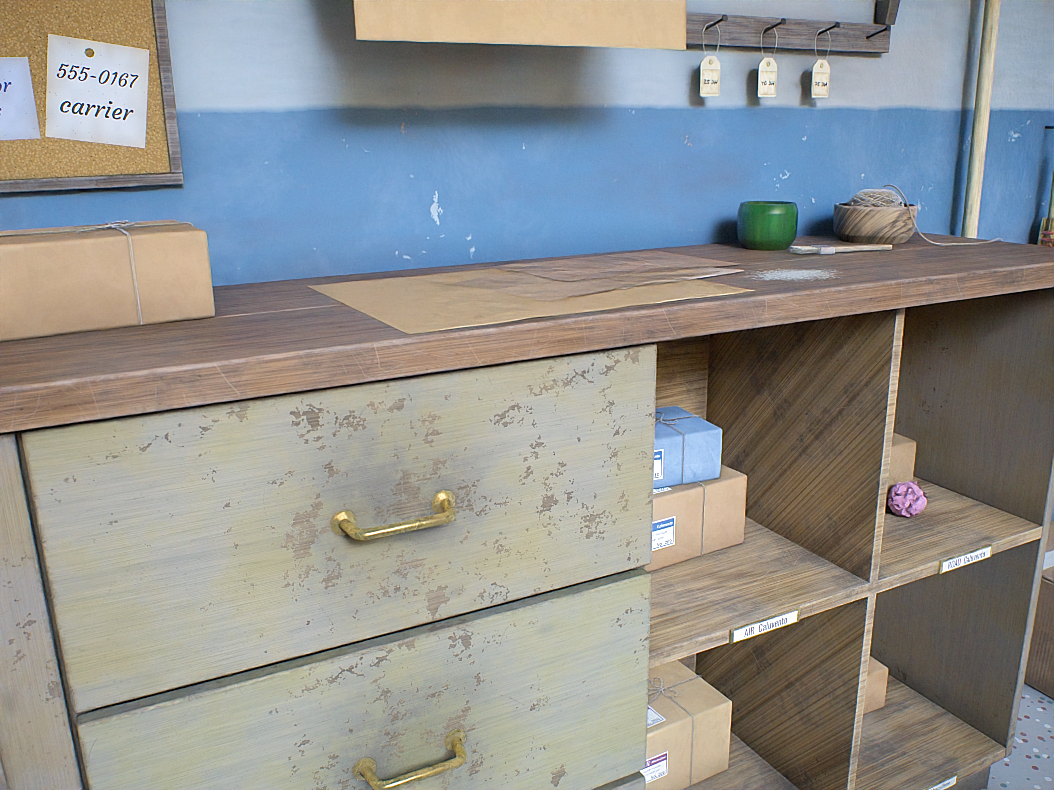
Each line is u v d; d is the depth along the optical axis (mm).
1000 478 1327
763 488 1284
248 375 681
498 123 1127
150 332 774
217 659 736
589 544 883
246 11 966
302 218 1046
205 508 702
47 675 677
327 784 813
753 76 1285
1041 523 1276
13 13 862
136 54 918
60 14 880
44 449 639
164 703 726
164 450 677
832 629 1197
